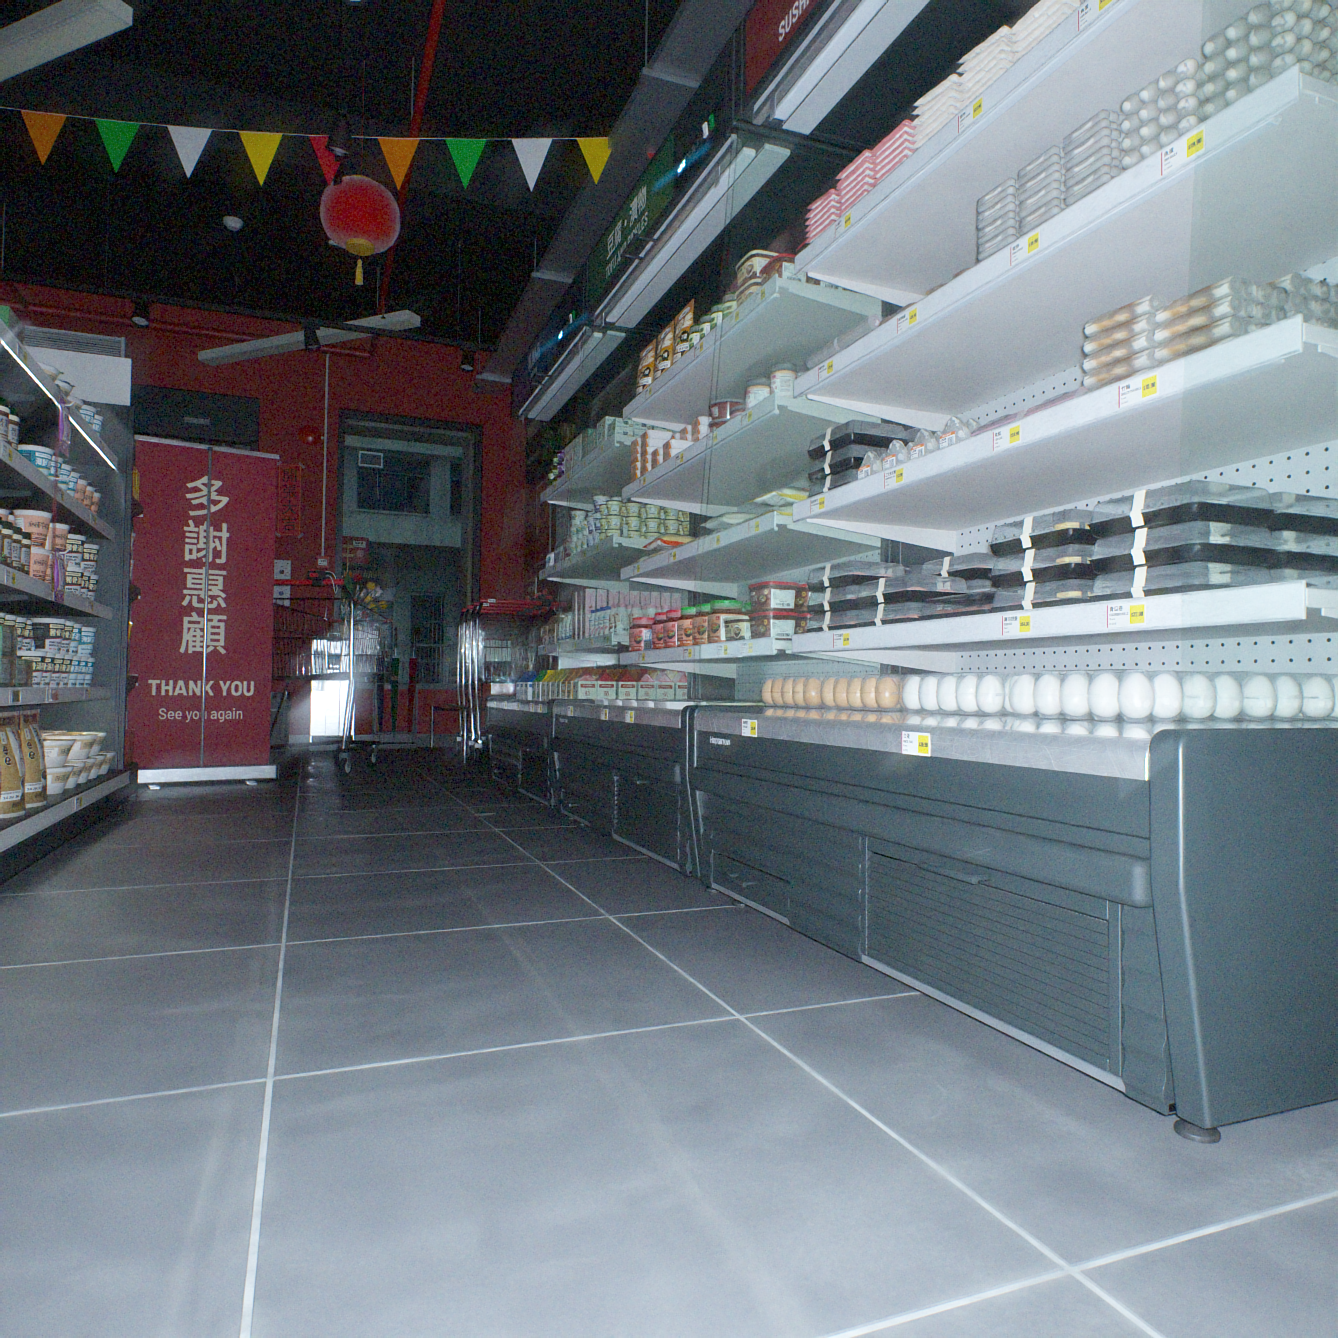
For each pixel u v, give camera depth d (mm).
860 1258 758
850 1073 1125
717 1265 746
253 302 6703
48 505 2774
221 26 3899
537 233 5033
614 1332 667
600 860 2509
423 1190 853
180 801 3677
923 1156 928
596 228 4571
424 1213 816
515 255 5930
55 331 6181
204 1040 1207
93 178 5082
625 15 3809
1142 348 1261
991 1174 892
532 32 3914
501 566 7478
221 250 5907
